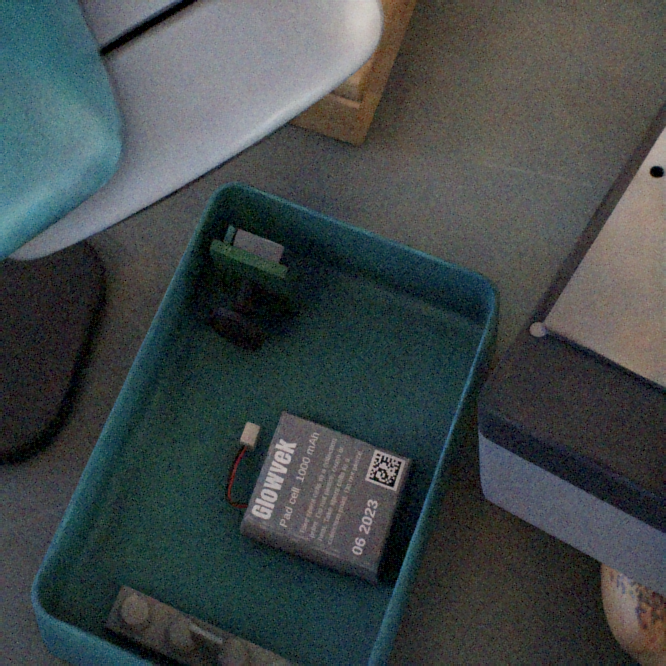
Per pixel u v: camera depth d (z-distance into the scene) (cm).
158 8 26.2
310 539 46.4
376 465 47.6
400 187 54.2
